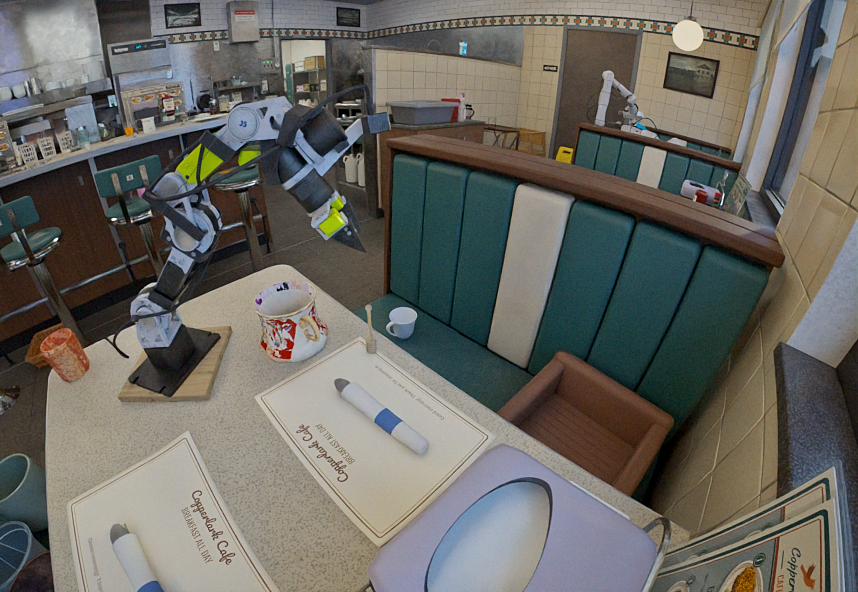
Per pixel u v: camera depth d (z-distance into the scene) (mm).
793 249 503
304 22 4548
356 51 5460
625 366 783
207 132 378
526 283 919
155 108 1758
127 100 1738
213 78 3996
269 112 388
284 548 355
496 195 892
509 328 1011
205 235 463
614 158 2090
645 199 649
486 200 920
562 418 765
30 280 1416
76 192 1504
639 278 699
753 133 1543
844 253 302
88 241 1658
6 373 1267
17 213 907
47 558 347
